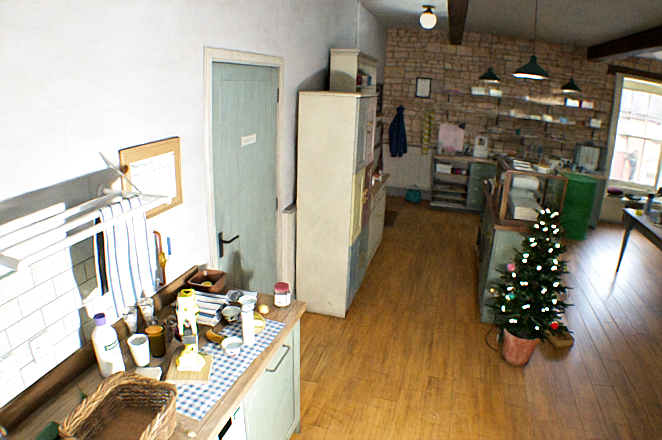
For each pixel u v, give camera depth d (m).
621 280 4.370
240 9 2.200
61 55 1.139
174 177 1.858
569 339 3.201
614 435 2.158
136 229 1.349
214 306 1.795
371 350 3.130
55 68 1.128
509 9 4.207
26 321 1.121
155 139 1.704
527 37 6.027
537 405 2.503
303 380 2.760
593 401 2.488
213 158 2.202
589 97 6.177
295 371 2.078
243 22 2.261
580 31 4.725
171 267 1.939
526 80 6.402
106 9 1.280
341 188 3.224
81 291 1.364
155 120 1.683
